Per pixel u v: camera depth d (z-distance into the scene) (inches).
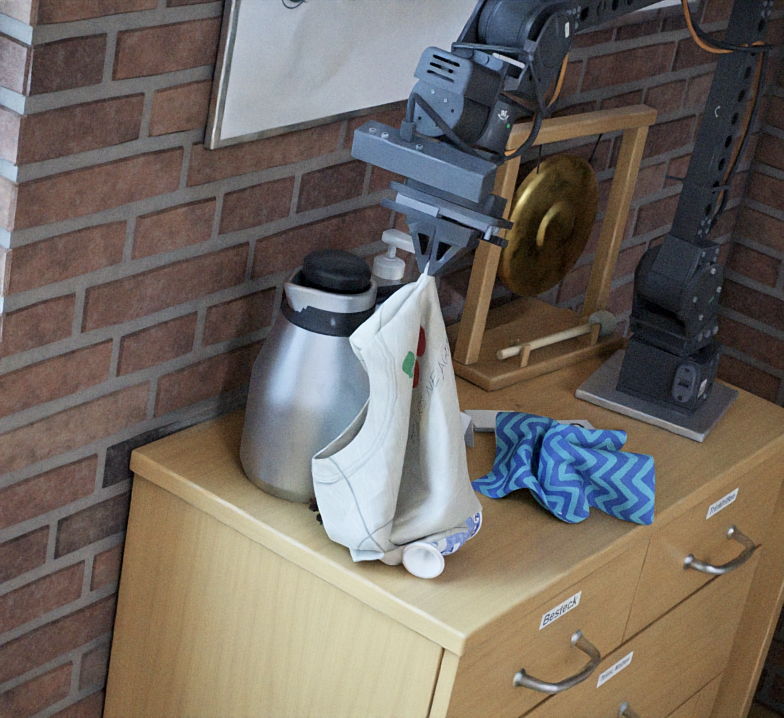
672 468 81.36
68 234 66.51
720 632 91.47
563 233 87.52
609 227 90.69
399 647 68.49
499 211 66.26
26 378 67.58
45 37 61.78
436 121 61.71
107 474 73.83
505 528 73.80
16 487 69.47
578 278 101.48
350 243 81.63
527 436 76.84
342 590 69.15
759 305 117.57
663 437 84.09
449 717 68.38
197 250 73.20
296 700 72.38
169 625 75.78
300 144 75.83
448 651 67.27
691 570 84.12
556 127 83.06
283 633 71.93
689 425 84.71
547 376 87.95
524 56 63.49
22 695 74.80
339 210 80.25
